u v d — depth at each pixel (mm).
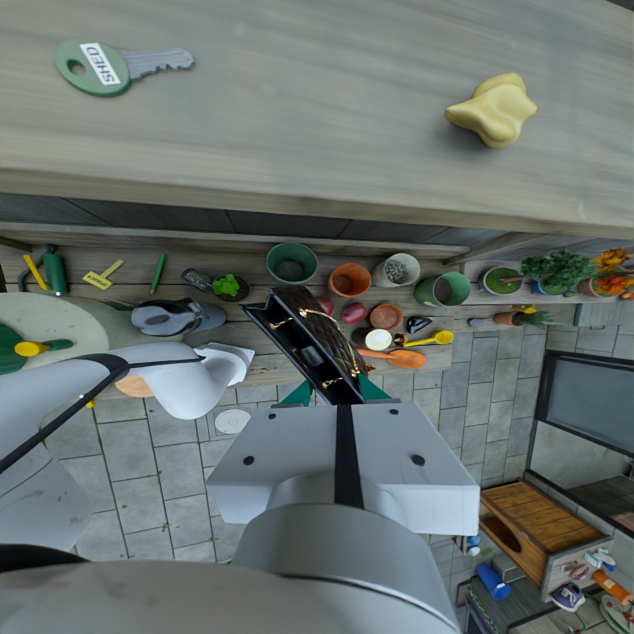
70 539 135
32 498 126
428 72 104
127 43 80
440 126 109
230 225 677
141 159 86
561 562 1474
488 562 2332
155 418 1350
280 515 70
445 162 113
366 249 520
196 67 85
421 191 113
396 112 104
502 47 109
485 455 2038
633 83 129
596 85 124
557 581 1506
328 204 110
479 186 120
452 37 103
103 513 1383
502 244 479
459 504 85
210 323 405
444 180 115
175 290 509
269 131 94
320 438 123
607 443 1632
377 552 58
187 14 82
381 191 109
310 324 228
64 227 377
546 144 124
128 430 1329
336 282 583
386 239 837
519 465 2166
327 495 78
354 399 233
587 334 1686
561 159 128
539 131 122
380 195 109
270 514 73
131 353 224
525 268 581
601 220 142
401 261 564
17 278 445
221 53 86
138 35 80
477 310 1221
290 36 90
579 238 873
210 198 102
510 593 2175
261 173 96
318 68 94
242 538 74
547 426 2154
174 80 84
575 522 1725
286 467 104
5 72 74
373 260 600
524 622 1969
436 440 109
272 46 89
